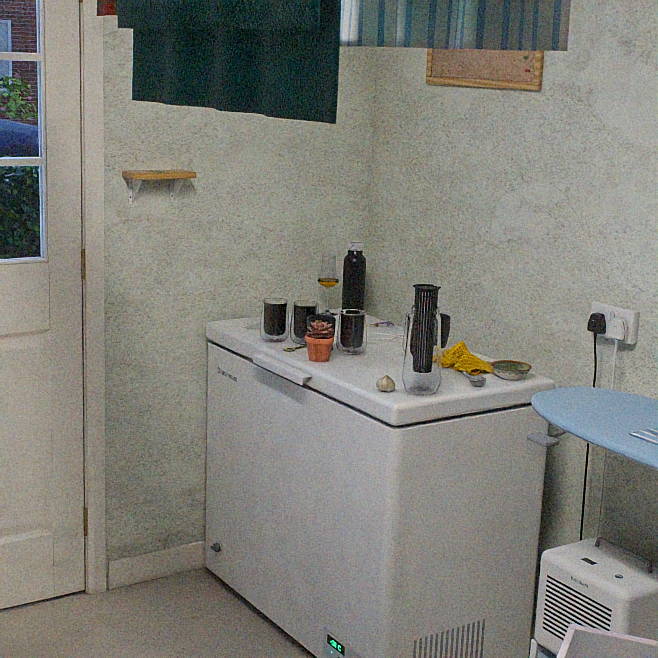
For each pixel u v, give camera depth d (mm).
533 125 3215
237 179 3609
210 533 3710
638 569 2865
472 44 1331
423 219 3667
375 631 2959
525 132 3244
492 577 3105
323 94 1162
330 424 3049
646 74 2866
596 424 2608
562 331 3193
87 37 3238
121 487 3609
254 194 3654
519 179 3282
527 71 3185
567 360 3187
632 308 2974
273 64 1217
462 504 2987
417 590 2962
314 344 3147
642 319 2949
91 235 3364
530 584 3195
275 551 3362
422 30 1428
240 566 3556
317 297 3870
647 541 3003
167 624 3440
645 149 2891
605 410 2719
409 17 1431
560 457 3245
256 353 3341
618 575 2821
